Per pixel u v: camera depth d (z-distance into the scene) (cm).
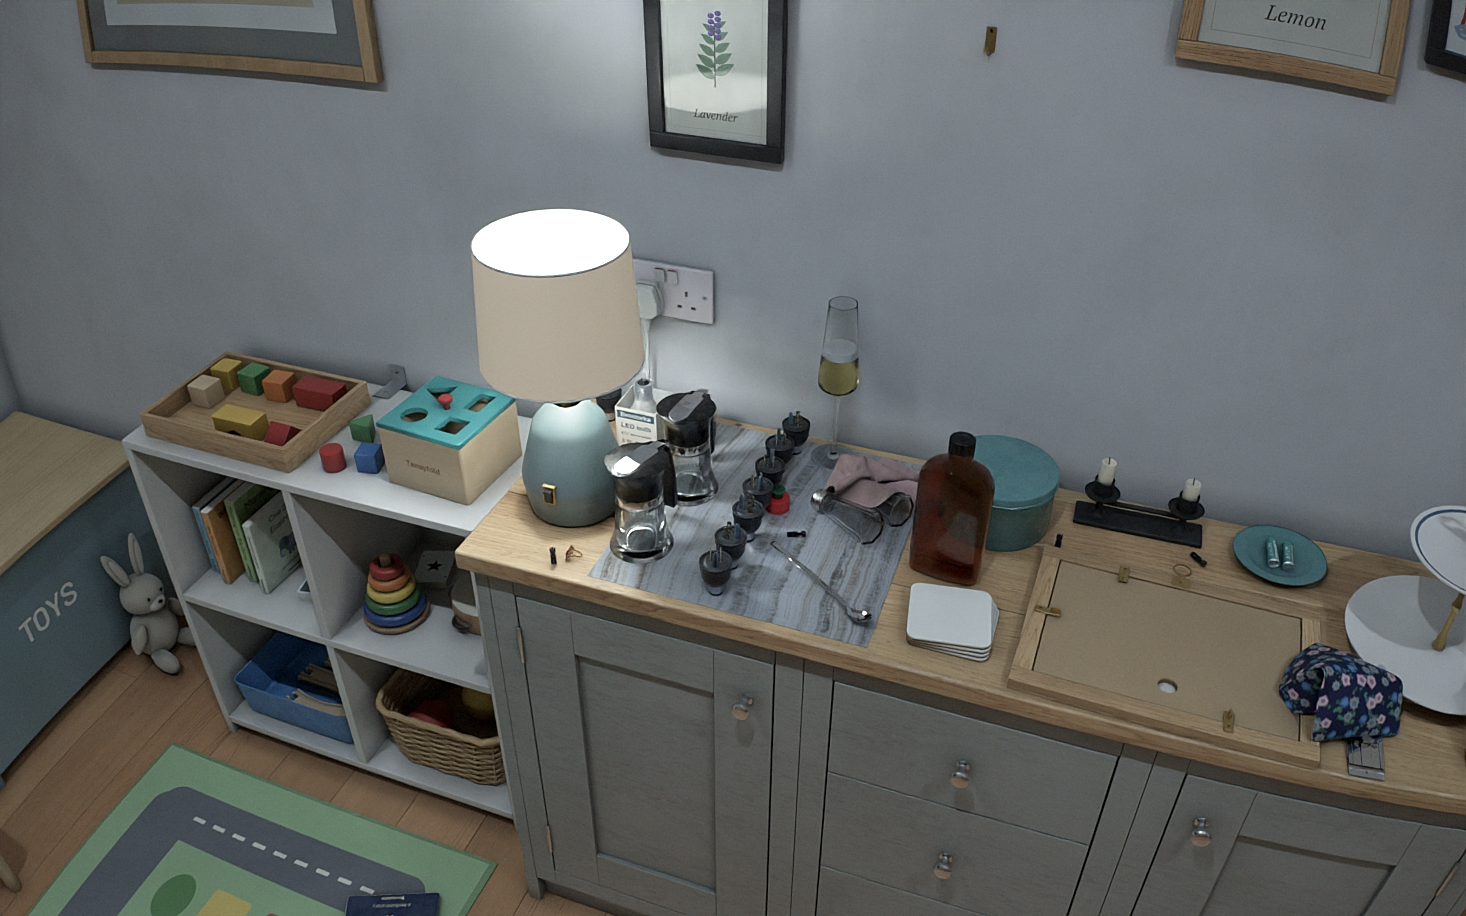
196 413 190.1
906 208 149.7
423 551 212.1
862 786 149.5
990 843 146.9
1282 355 142.8
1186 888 139.2
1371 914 131.1
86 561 225.7
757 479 155.0
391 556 194.9
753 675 145.1
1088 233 143.1
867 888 161.4
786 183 153.8
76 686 227.8
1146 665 131.6
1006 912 153.6
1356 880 129.9
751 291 165.0
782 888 168.6
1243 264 138.4
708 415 151.7
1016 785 139.3
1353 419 143.9
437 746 206.0
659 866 178.3
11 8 185.0
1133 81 131.3
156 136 189.0
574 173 164.6
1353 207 129.8
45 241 214.6
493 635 159.4
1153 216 139.1
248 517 200.6
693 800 165.6
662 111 152.6
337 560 192.2
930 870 154.2
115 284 213.4
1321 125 126.2
